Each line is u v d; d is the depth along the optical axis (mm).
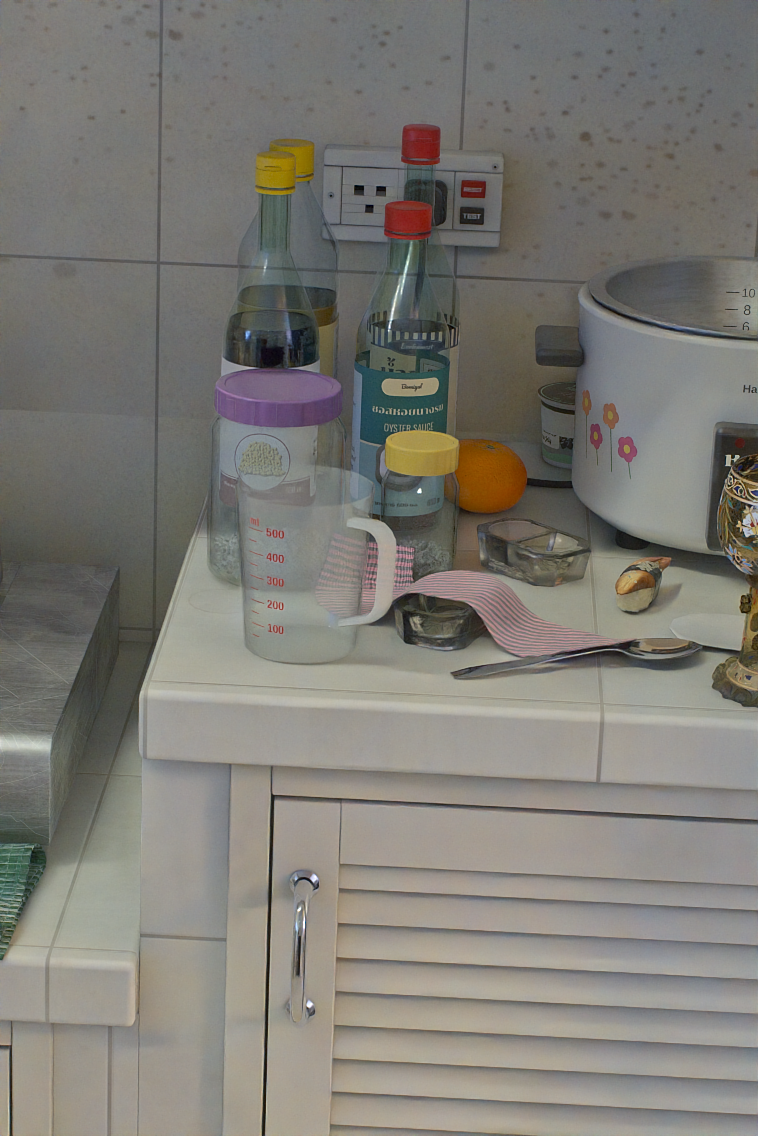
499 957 1986
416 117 2399
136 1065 2029
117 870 2115
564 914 1978
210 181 2424
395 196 2395
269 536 1932
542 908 1979
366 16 2374
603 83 2383
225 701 1909
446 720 1906
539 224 2424
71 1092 2038
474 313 2452
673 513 2150
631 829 1947
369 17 2374
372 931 1991
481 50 2379
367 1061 2026
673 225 2420
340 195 2396
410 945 1988
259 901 1977
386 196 2396
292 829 1958
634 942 1986
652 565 2106
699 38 2368
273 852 1965
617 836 1949
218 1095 2034
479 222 2393
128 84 2400
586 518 2289
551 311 2448
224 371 2202
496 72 2384
